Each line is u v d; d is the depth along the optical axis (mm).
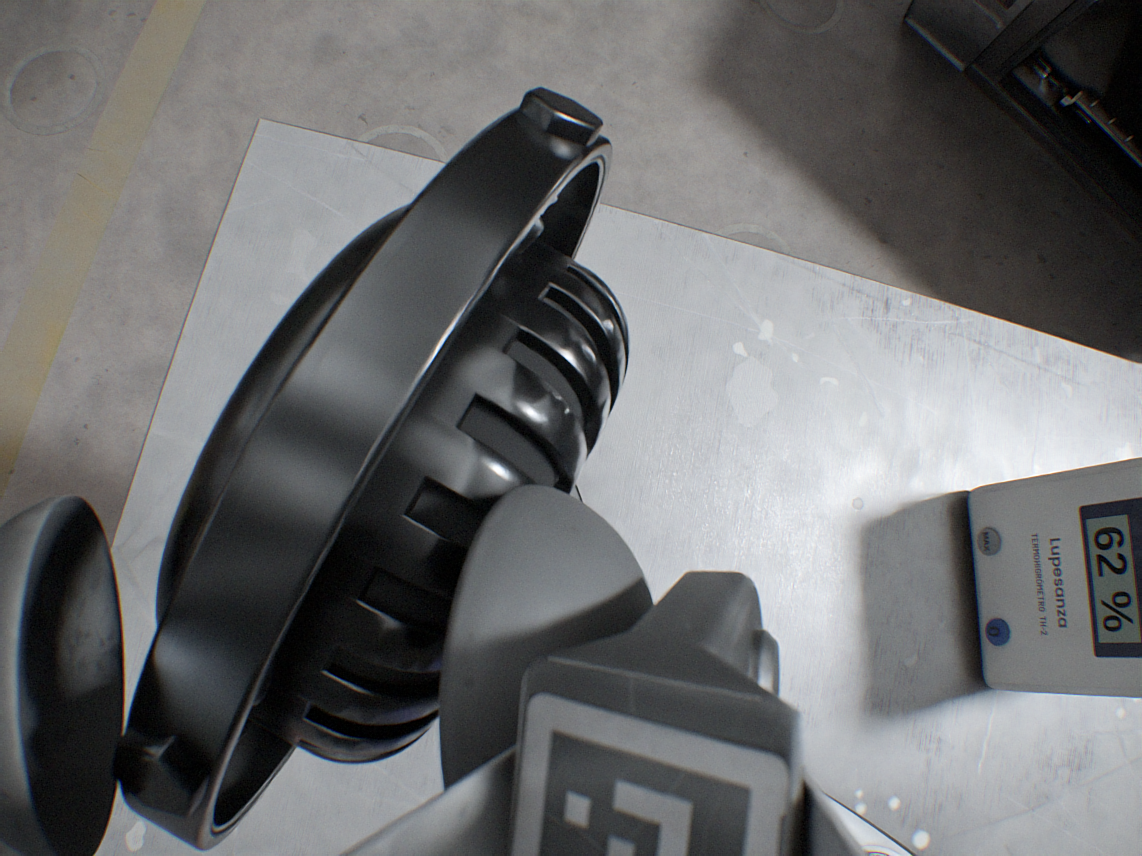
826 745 304
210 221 1066
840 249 1175
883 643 315
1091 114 1118
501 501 80
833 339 338
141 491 292
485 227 83
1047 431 343
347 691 96
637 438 319
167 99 1094
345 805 279
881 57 1259
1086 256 1234
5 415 981
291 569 73
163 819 91
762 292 339
